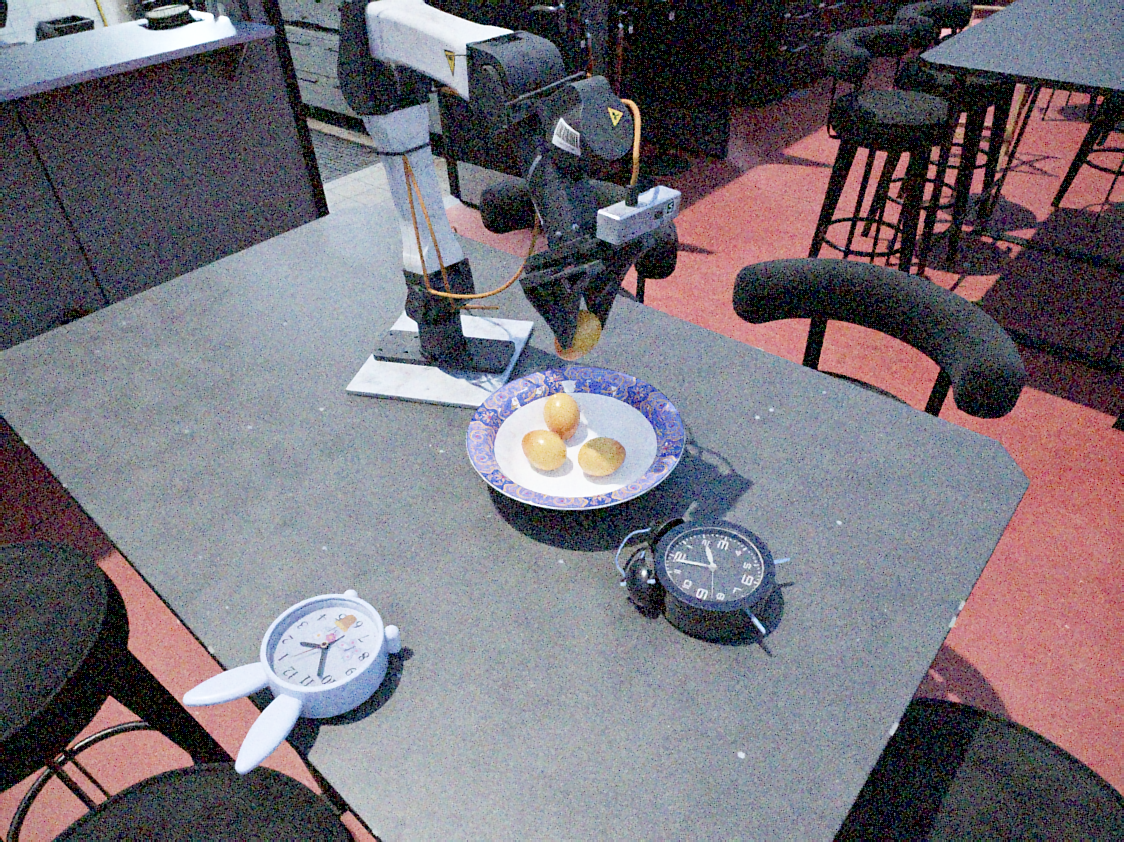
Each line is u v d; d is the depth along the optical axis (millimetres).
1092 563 2001
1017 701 1707
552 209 694
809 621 711
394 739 638
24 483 2444
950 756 834
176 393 1047
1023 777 811
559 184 685
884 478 855
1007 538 2083
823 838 561
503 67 646
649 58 4391
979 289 3132
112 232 2799
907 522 802
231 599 762
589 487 855
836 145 4503
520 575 770
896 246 3461
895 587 737
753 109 5097
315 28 4946
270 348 1127
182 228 2993
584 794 595
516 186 1650
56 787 1648
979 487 837
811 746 617
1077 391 2575
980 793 803
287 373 1073
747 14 4841
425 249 932
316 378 1060
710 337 1097
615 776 605
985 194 3232
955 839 772
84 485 906
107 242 2800
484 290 1235
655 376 1028
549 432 869
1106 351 2751
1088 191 3851
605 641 704
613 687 667
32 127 2476
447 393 1003
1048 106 4663
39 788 1371
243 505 867
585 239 679
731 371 1029
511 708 655
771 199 3927
